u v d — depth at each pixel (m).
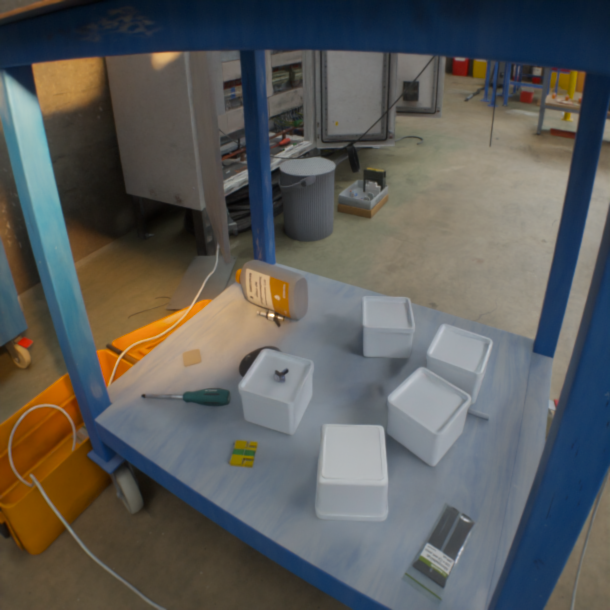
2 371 1.345
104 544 0.886
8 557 0.842
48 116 1.707
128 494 0.900
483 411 0.839
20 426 0.991
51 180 0.673
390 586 0.580
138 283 1.794
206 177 1.619
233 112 2.386
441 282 1.746
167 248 2.053
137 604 0.787
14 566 0.828
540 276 1.769
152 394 0.883
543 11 0.241
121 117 1.882
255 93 1.110
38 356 1.410
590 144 0.766
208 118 1.304
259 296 1.118
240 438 0.804
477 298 1.645
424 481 0.718
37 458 1.043
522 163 3.095
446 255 1.933
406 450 0.773
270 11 0.332
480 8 0.259
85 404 0.830
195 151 1.734
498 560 0.599
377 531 0.649
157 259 1.965
